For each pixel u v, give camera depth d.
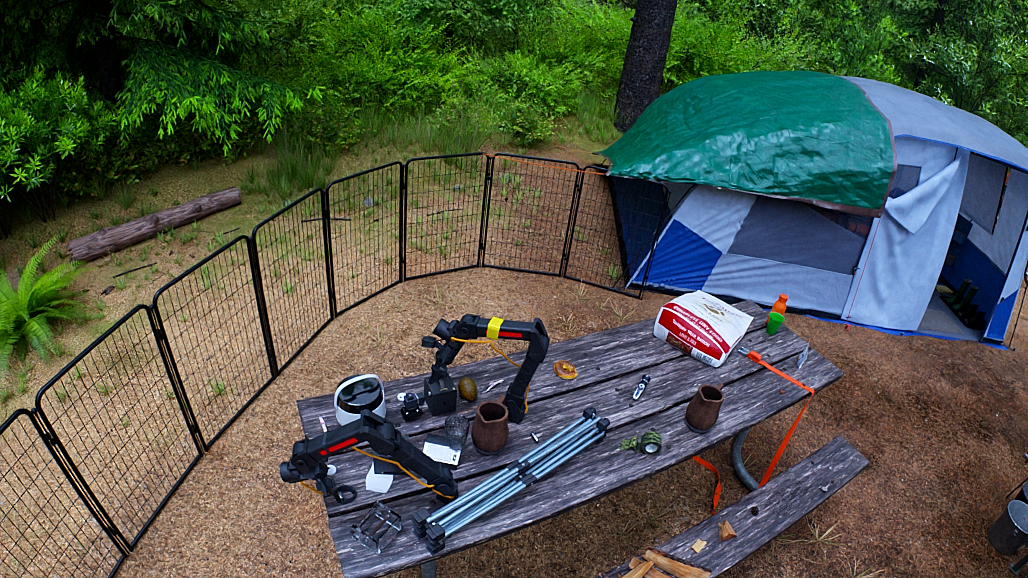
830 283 4.145
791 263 4.129
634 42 7.636
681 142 4.010
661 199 4.527
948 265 4.941
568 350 2.324
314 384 2.972
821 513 2.459
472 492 1.556
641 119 6.053
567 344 2.869
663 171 3.700
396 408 1.909
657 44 7.491
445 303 3.849
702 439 1.919
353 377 1.786
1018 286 3.910
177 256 3.903
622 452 1.838
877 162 3.464
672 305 2.448
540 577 2.106
